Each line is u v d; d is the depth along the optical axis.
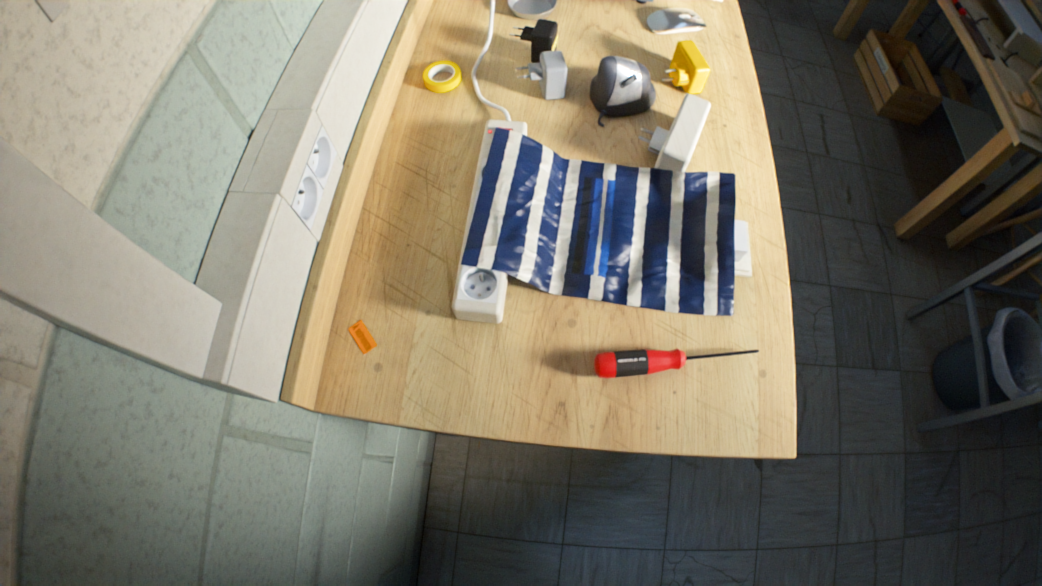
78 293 0.189
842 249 1.626
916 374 1.453
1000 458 1.320
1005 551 1.183
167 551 0.294
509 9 0.784
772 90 1.902
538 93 0.708
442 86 0.696
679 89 0.717
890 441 1.372
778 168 1.748
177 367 0.278
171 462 0.310
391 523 0.967
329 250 0.550
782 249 0.619
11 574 0.145
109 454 0.244
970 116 1.689
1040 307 1.188
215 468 0.374
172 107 0.278
